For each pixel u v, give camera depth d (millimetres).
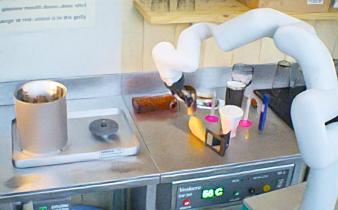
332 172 1209
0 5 1662
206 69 2042
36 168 1476
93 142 1622
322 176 1221
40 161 1475
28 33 1750
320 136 1116
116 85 1951
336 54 2236
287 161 1629
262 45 2087
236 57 2077
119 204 2200
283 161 1623
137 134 1698
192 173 1525
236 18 1288
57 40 1797
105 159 1543
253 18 1241
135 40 1898
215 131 1746
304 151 1160
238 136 1722
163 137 1689
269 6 1695
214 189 1591
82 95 1927
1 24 1696
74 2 1740
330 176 1211
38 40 1775
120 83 1952
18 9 1689
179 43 1442
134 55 1928
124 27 1857
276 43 1196
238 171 1581
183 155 1589
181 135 1708
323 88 1162
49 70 1846
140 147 1621
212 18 1648
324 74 1158
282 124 1822
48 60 1825
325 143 1115
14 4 1676
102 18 1809
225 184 1596
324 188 1231
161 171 1499
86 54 1860
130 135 1677
